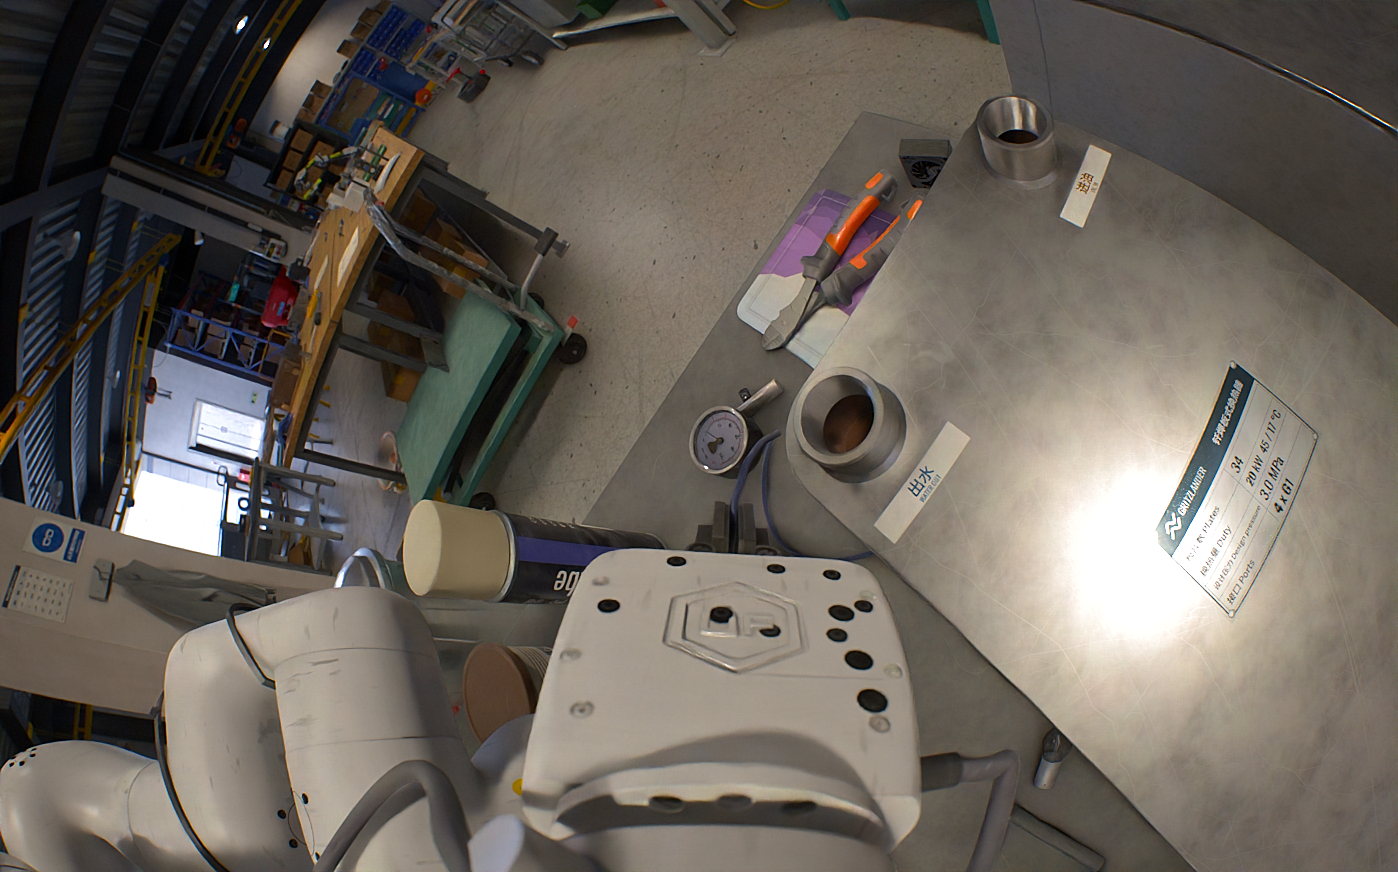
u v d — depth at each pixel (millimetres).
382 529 2875
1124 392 141
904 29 1288
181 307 7870
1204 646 93
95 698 812
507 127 3302
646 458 496
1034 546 157
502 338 1629
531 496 1904
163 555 1306
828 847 57
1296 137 78
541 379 2040
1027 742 222
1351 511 52
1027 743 222
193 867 93
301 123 5269
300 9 7375
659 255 1772
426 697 186
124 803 95
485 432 2235
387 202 1574
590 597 143
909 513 196
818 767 82
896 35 1307
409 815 136
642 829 62
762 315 447
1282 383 85
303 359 1953
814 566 159
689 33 2115
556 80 3011
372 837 121
